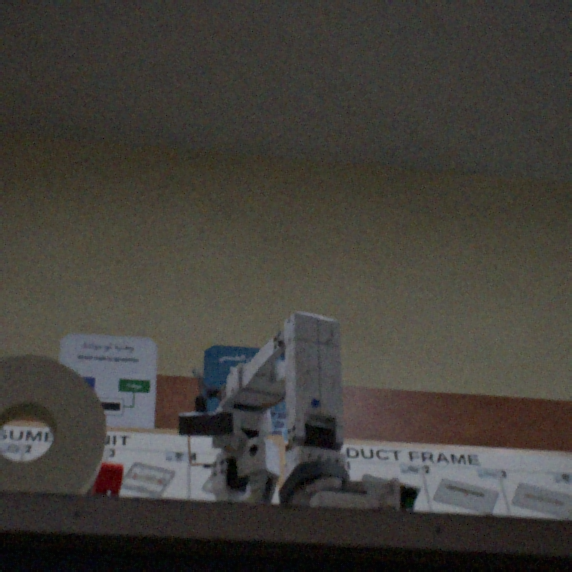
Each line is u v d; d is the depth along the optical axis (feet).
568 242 16.211
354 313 15.443
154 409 14.657
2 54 14.239
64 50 14.161
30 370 3.993
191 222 15.554
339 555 3.839
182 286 15.243
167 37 13.940
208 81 14.641
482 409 15.246
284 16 13.613
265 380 5.073
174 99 14.957
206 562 3.826
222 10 13.533
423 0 13.380
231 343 15.079
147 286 15.178
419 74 14.507
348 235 15.800
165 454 5.993
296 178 15.974
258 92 14.823
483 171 16.324
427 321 15.546
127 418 14.574
